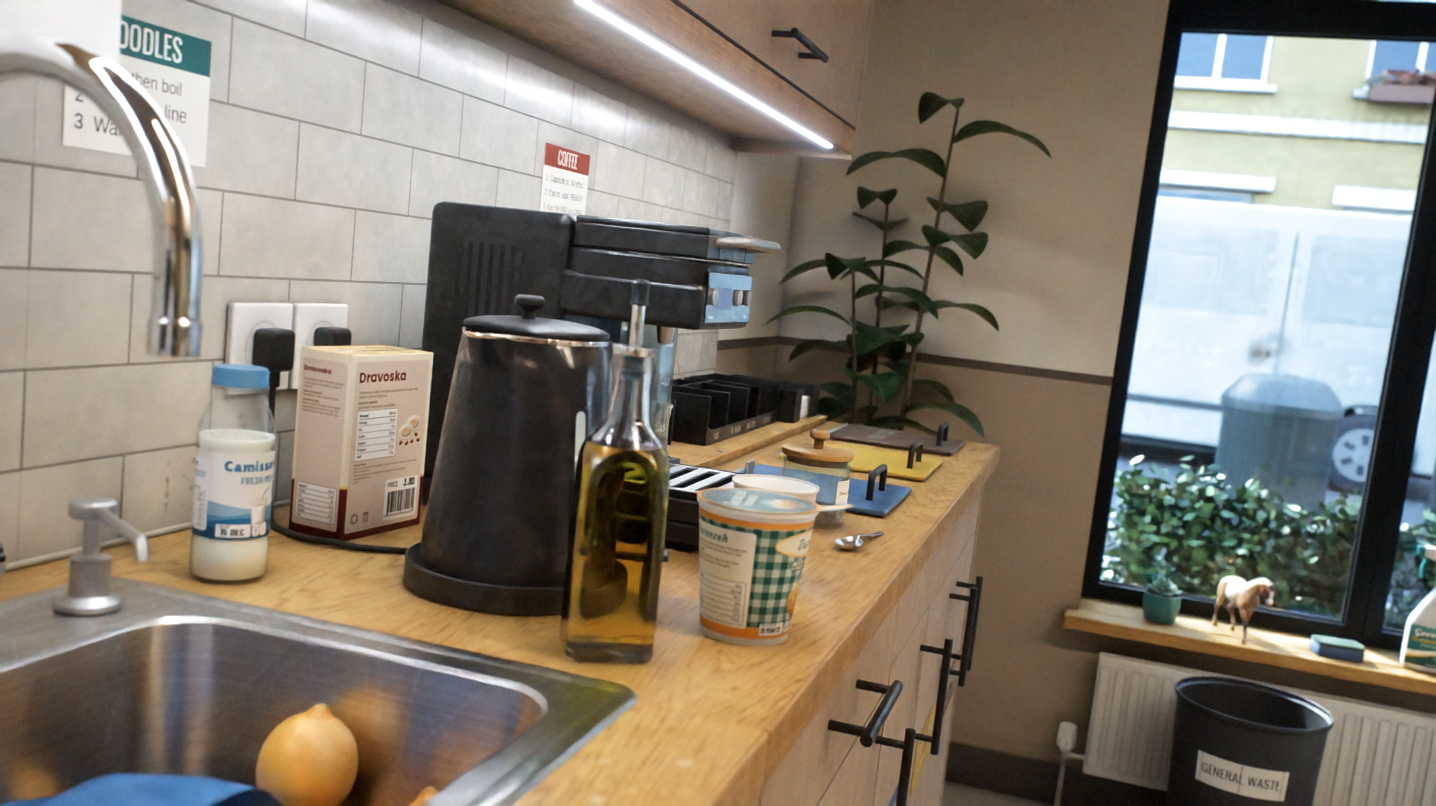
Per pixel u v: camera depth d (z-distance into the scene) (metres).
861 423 2.954
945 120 2.902
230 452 0.933
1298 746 2.412
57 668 0.775
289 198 1.178
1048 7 2.814
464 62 1.446
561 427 0.961
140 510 1.050
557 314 1.237
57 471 0.961
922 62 2.907
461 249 1.260
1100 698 2.826
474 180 1.505
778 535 0.919
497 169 1.556
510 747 0.694
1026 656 2.951
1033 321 2.881
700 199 2.312
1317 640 2.738
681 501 1.212
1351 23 2.766
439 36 1.387
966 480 1.894
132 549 1.019
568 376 0.962
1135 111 2.778
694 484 1.262
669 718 0.771
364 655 0.829
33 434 0.934
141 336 1.024
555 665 0.846
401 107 1.335
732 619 0.933
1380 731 2.658
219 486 0.935
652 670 0.857
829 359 3.033
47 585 0.902
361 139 1.275
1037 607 2.933
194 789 0.688
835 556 1.273
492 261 1.251
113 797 0.674
